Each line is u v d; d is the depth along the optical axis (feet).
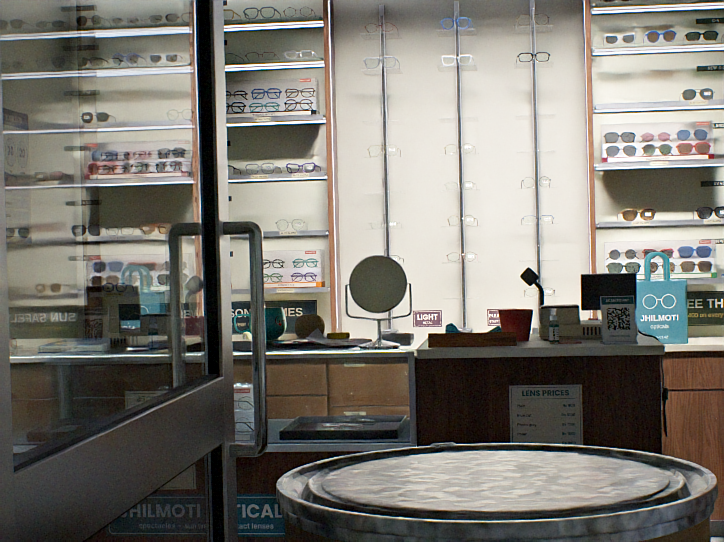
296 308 18.830
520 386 12.154
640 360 12.015
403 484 5.452
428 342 12.383
